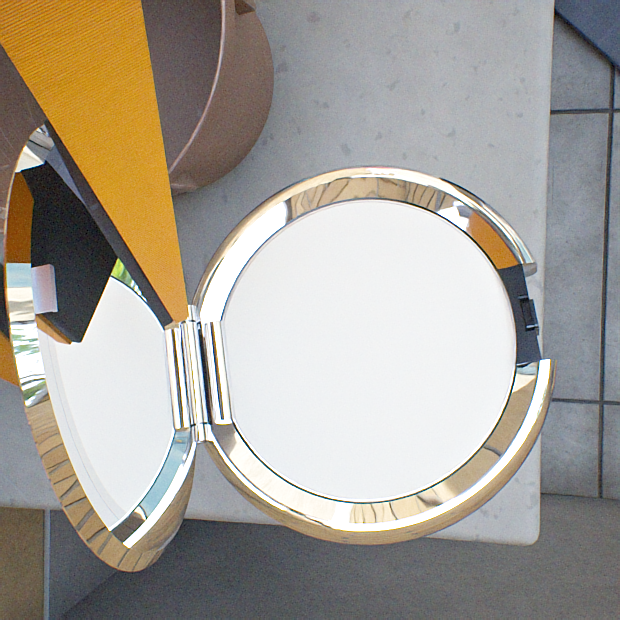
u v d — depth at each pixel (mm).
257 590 783
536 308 403
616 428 1059
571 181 1053
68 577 744
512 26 398
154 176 128
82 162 120
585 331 1059
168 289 148
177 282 148
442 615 738
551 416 1073
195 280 434
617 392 1056
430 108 407
